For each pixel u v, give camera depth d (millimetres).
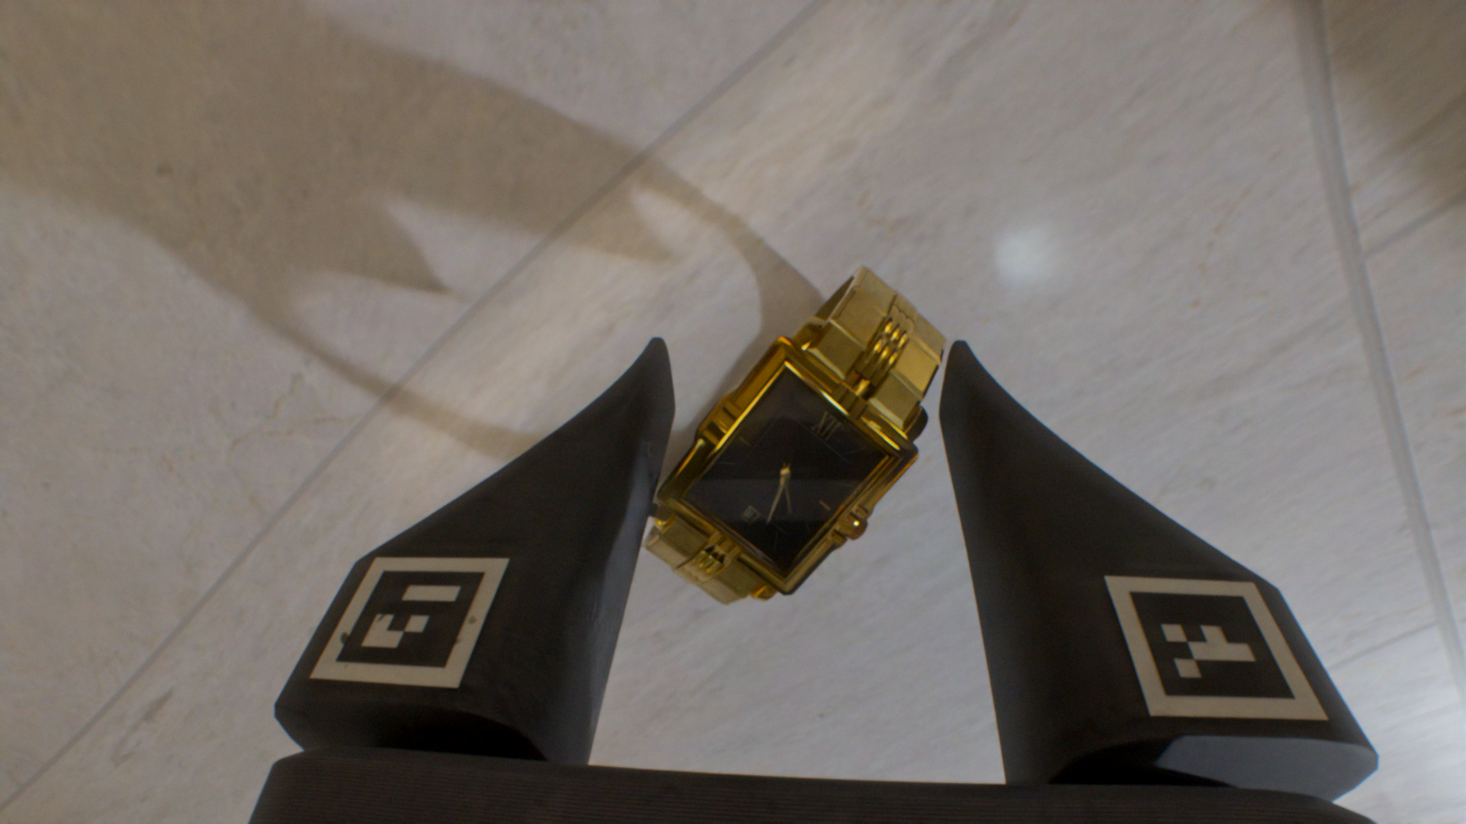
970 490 103
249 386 158
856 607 177
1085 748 62
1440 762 187
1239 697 59
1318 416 144
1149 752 60
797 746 199
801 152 129
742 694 192
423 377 156
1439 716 180
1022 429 93
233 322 151
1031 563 78
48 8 127
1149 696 60
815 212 134
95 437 168
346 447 165
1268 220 127
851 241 136
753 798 53
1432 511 153
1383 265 130
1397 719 181
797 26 118
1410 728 182
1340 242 128
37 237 145
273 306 149
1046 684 70
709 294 144
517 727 67
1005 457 91
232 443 166
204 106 131
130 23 126
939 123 124
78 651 203
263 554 181
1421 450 146
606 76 124
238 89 129
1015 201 130
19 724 221
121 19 126
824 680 188
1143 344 141
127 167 137
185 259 145
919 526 165
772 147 129
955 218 132
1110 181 126
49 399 163
